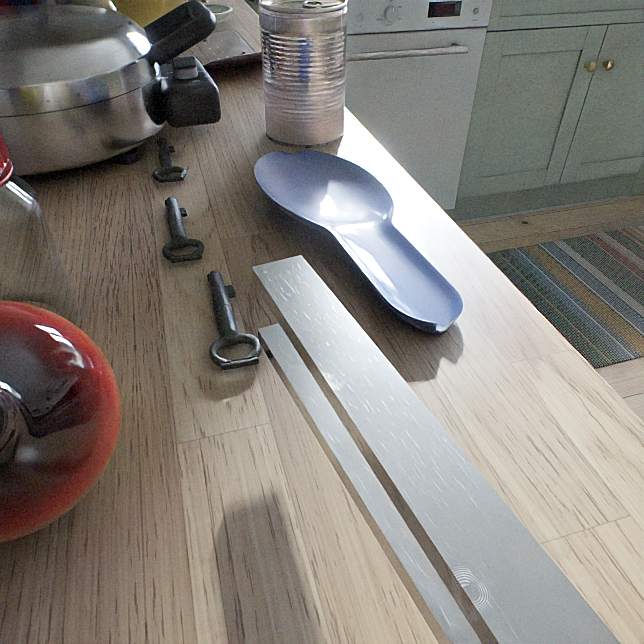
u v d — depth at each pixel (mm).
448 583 122
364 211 386
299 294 204
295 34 425
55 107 388
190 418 246
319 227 343
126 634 176
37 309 188
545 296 1793
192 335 289
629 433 242
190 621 180
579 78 1846
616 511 212
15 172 406
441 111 1757
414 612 183
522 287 1831
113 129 424
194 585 189
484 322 300
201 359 275
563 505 214
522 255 1984
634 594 188
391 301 293
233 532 204
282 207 353
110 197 408
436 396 258
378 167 455
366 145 491
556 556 198
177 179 422
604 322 1693
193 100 471
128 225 377
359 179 417
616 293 1811
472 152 1906
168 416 246
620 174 2176
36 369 165
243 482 220
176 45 446
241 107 565
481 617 112
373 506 163
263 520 208
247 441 236
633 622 181
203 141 494
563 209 2270
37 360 167
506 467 227
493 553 122
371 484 170
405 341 287
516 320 302
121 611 182
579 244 2047
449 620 135
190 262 342
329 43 436
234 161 461
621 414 250
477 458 231
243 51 702
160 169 431
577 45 1767
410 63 1629
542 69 1793
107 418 185
